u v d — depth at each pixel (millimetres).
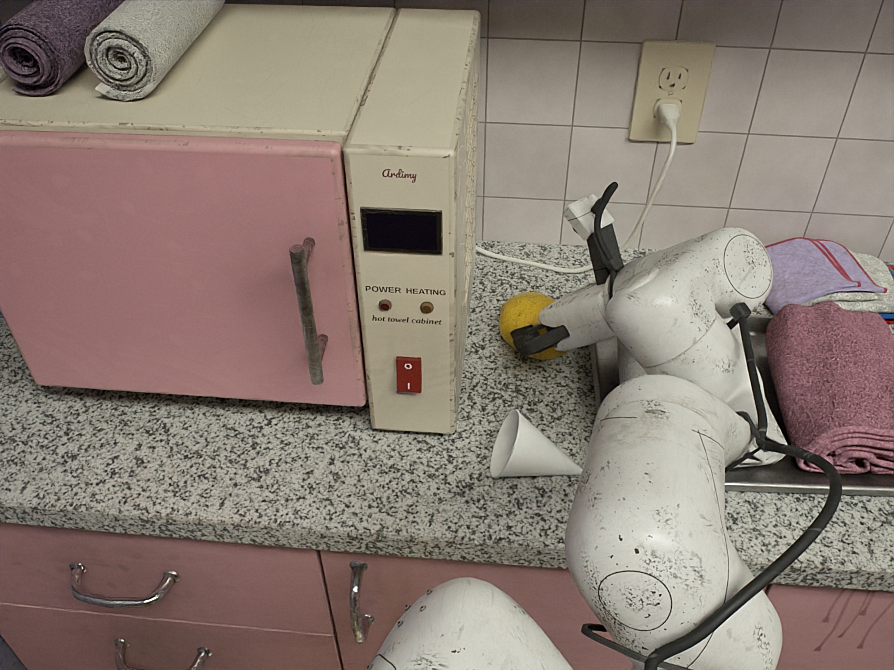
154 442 855
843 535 763
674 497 414
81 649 1045
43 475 822
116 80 680
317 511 788
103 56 667
